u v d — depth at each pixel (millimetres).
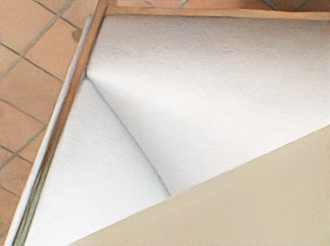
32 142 1821
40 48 1574
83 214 868
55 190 852
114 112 1002
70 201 859
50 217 832
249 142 960
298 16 1029
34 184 857
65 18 1502
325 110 931
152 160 1042
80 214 865
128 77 976
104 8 1068
